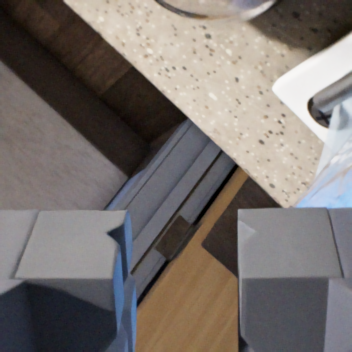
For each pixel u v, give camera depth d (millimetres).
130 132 2096
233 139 393
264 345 85
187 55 367
